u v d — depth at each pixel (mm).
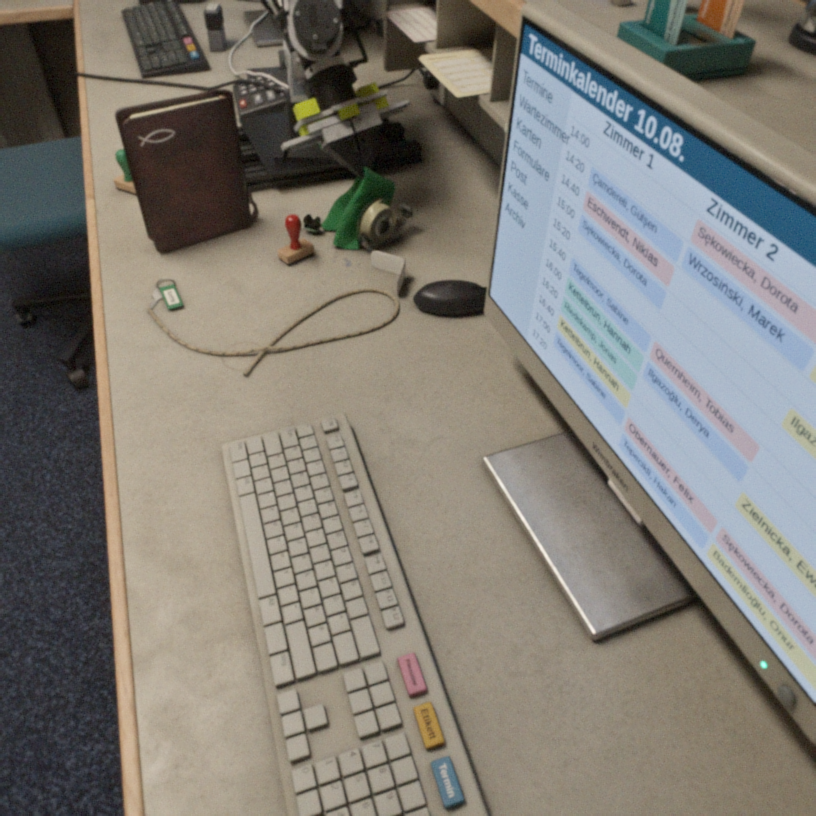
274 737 579
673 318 536
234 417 842
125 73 1559
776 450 473
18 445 1781
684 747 589
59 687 1359
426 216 1165
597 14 779
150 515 742
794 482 466
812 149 560
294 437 791
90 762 1266
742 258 458
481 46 1133
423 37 1149
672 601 669
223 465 791
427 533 733
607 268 598
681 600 670
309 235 1120
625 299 585
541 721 602
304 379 890
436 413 853
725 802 561
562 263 662
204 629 655
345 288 1024
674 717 606
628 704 613
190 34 1674
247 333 950
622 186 552
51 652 1407
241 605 672
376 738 574
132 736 588
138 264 1057
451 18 1096
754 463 495
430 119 1422
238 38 1721
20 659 1396
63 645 1417
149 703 607
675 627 664
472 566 706
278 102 1375
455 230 1137
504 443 821
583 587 677
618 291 592
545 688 622
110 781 1245
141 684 618
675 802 560
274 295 1010
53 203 1682
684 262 509
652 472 613
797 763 582
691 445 554
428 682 602
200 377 889
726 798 563
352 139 1031
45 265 2321
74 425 1831
